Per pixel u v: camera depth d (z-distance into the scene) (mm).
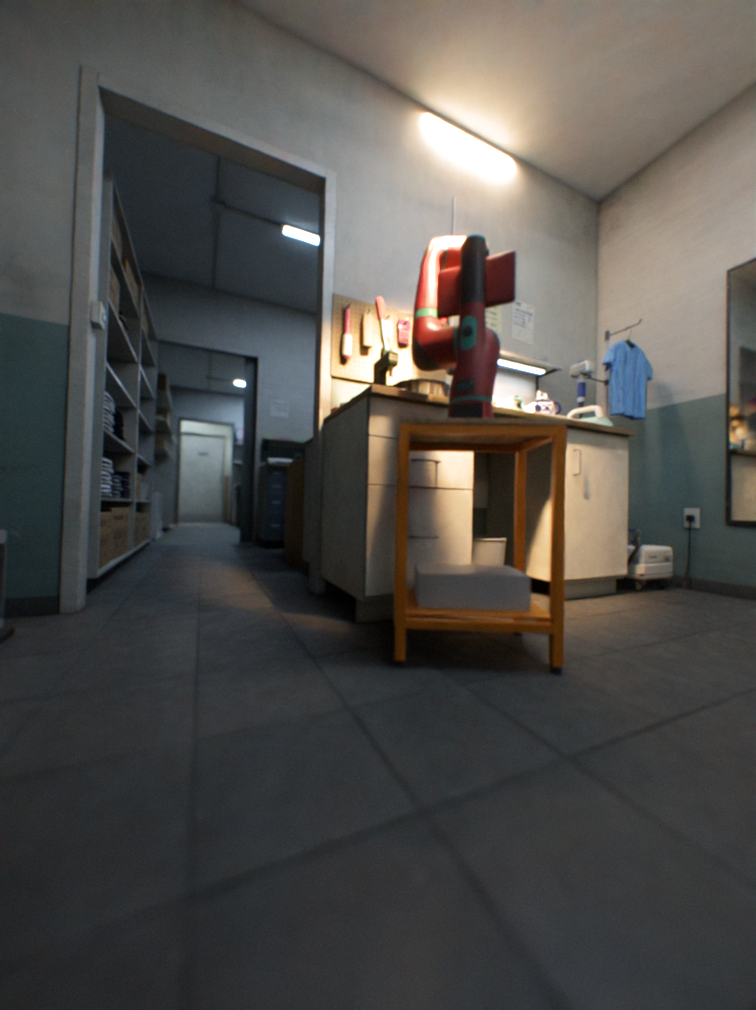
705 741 721
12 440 1388
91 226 1487
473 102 2135
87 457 1526
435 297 1339
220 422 7748
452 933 384
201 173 2635
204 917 394
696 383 2203
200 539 4610
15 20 1402
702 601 1902
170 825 505
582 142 2351
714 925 397
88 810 526
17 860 451
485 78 2015
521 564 1310
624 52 1887
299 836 493
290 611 1546
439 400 1463
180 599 1698
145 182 2719
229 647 1140
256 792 567
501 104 2142
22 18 1411
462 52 1903
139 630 1273
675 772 632
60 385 1449
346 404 1577
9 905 401
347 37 1853
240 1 1730
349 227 1957
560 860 467
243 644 1168
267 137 1785
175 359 6046
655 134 2291
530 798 567
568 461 1810
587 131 2282
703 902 421
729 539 2044
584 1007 329
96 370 1744
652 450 2408
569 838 499
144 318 2933
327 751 665
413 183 2122
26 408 1406
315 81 1887
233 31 1725
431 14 1760
